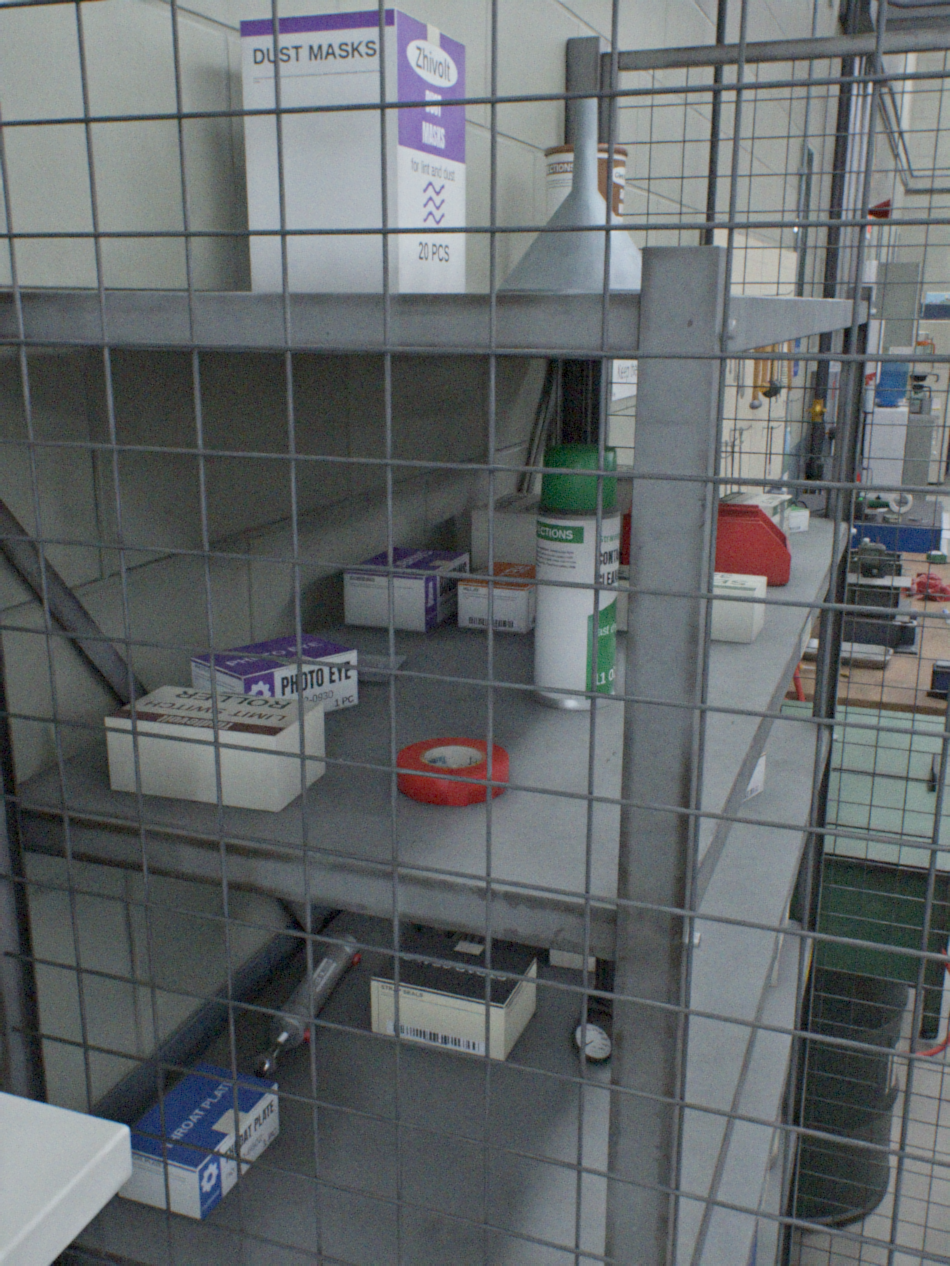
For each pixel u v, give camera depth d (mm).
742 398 3364
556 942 651
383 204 528
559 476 908
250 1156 912
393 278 934
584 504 908
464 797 763
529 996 1091
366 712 939
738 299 619
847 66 5139
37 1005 792
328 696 934
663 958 627
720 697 979
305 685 916
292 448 572
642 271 546
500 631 1173
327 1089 1003
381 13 508
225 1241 842
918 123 14018
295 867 698
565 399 1898
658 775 603
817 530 1707
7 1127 406
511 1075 1022
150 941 679
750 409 3807
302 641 967
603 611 933
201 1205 855
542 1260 827
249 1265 822
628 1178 606
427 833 725
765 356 486
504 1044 1035
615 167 1573
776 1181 1912
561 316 567
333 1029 1085
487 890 595
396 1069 641
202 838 718
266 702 804
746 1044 1067
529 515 1412
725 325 491
